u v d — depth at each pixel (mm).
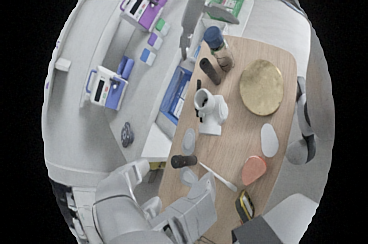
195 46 1170
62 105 543
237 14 970
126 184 95
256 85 356
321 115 152
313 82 177
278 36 1017
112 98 648
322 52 71
